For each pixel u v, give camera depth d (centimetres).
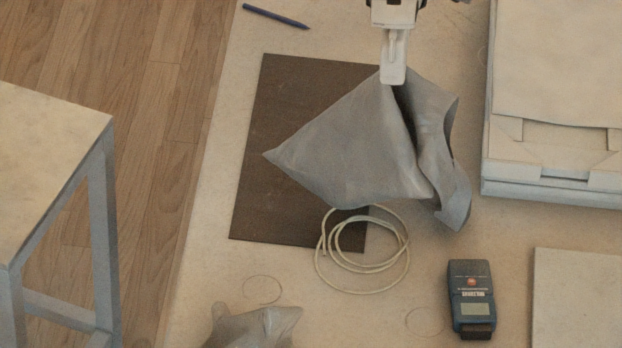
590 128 304.5
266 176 302.6
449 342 279.1
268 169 303.8
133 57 437.9
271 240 292.1
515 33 320.0
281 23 331.9
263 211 296.7
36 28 443.9
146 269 388.6
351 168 281.3
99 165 316.8
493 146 297.8
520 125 303.0
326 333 279.1
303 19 333.0
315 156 285.3
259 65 323.2
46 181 300.2
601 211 301.3
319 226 294.9
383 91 273.0
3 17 446.2
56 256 389.9
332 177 284.6
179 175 409.7
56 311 351.5
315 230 294.2
